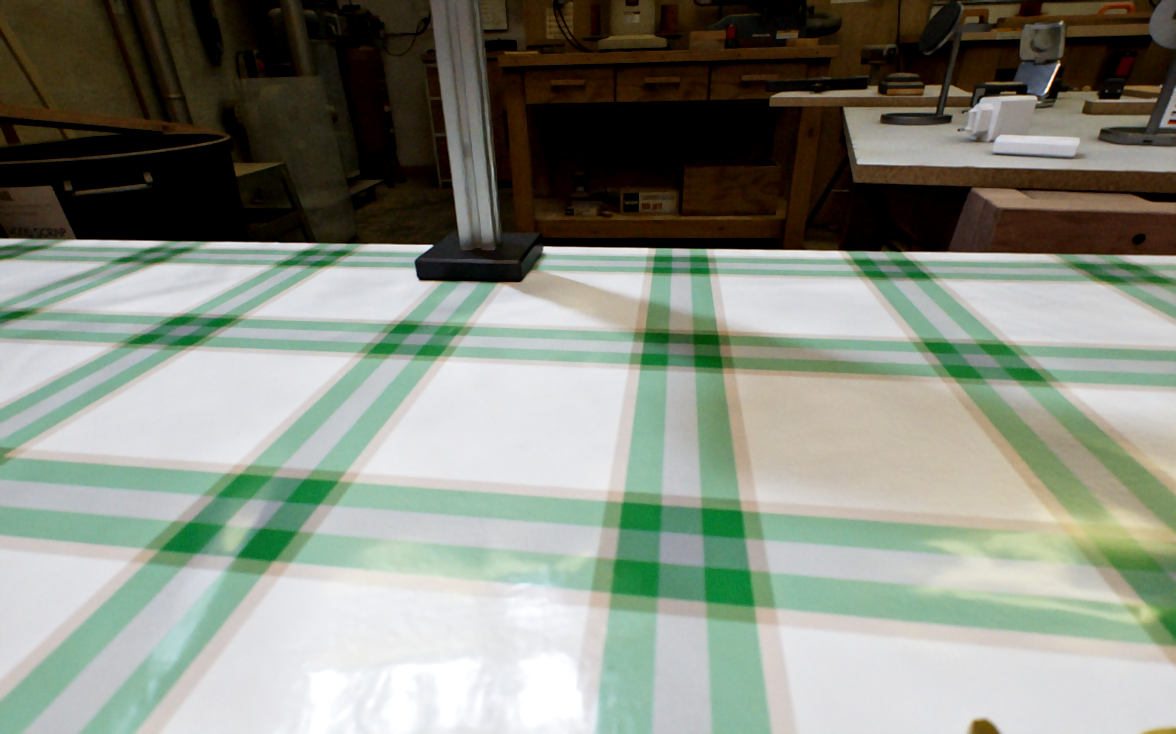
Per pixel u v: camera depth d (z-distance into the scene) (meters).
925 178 0.574
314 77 3.071
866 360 0.229
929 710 0.107
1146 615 0.123
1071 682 0.111
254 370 0.235
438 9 0.280
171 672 0.118
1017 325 0.254
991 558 0.138
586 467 0.173
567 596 0.132
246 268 0.355
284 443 0.188
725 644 0.120
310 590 0.135
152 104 2.912
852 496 0.159
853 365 0.225
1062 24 0.996
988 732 0.085
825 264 0.334
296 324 0.276
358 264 0.357
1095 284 0.295
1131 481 0.161
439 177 4.479
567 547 0.145
